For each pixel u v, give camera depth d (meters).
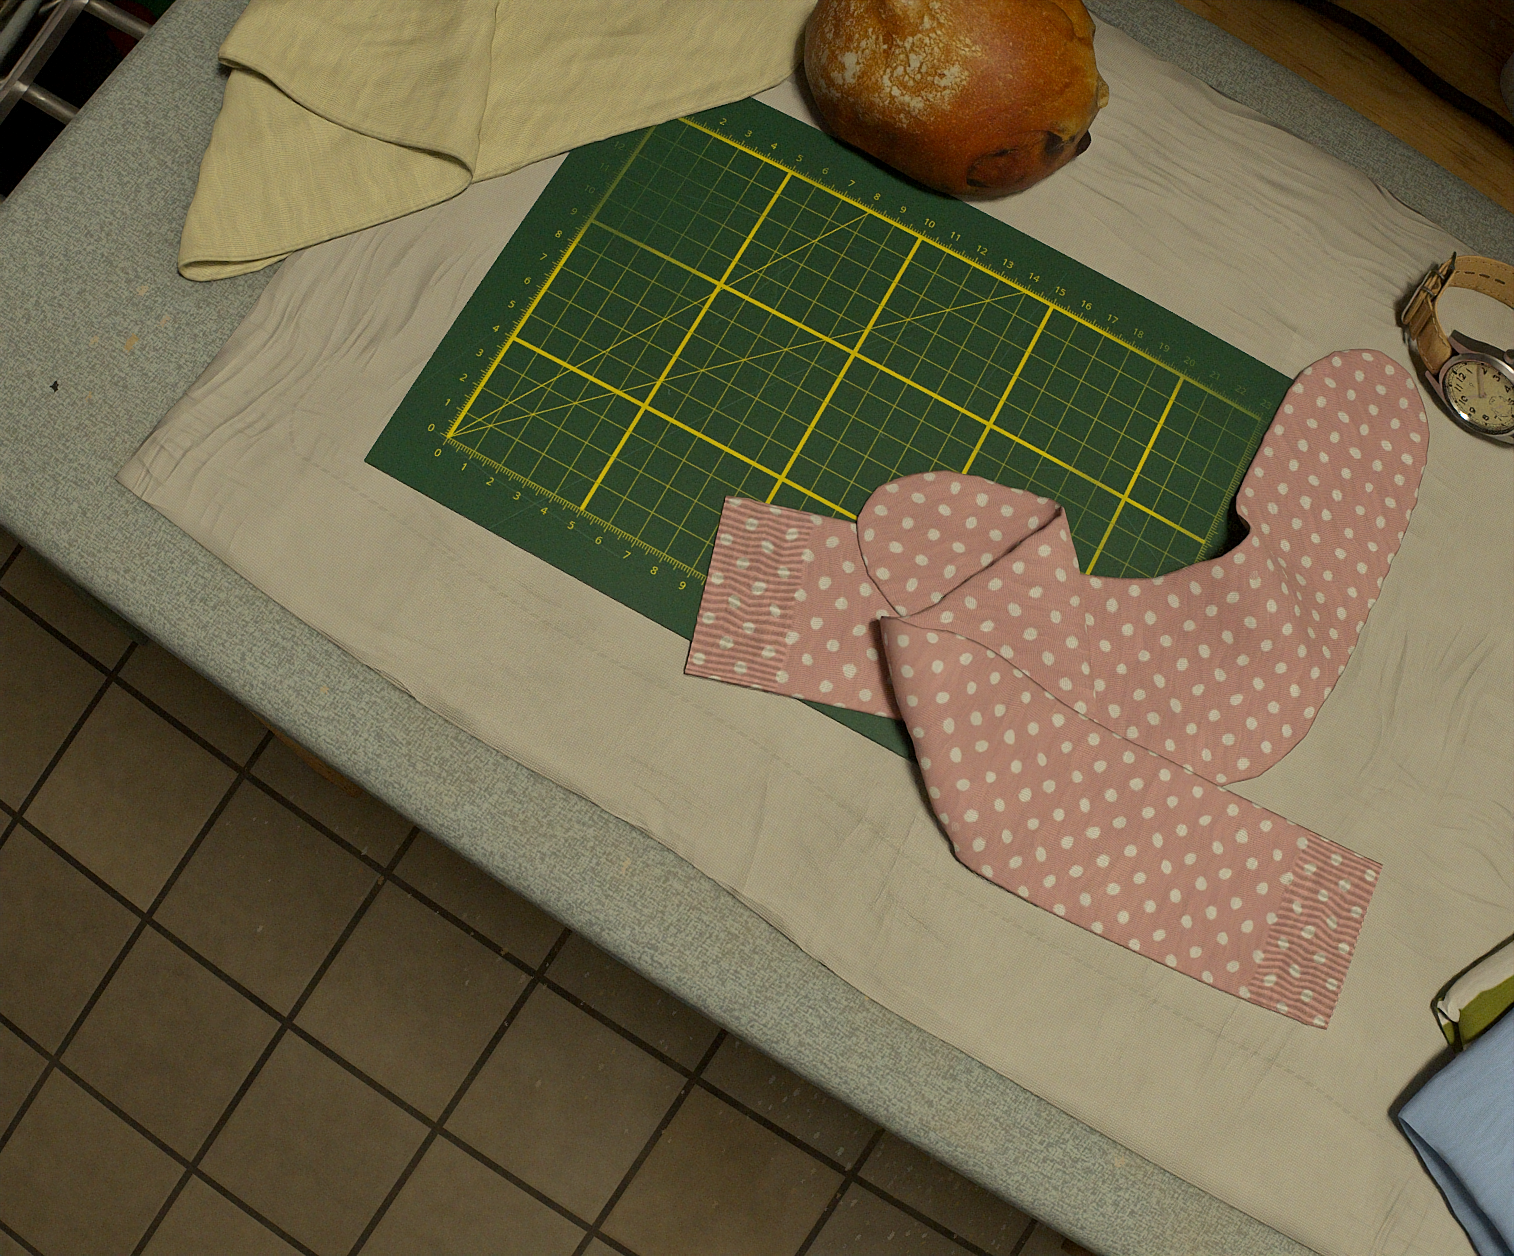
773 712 0.531
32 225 0.571
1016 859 0.512
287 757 1.409
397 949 1.370
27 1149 1.311
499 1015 1.358
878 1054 0.504
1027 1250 1.316
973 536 0.542
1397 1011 0.508
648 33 0.592
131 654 1.429
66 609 1.438
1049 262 0.572
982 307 0.567
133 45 1.382
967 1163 0.499
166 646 0.542
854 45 0.543
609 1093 1.344
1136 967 0.512
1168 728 0.527
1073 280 0.571
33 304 0.563
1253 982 0.507
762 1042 0.510
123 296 0.564
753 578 0.537
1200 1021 0.507
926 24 0.530
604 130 0.579
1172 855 0.518
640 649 0.535
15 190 0.578
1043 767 0.517
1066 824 0.517
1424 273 0.580
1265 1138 0.496
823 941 0.512
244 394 0.554
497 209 0.575
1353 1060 0.500
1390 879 0.521
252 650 0.532
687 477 0.548
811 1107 1.345
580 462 0.548
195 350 0.559
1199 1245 0.490
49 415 0.552
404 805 0.525
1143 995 0.509
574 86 0.585
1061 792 0.518
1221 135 0.591
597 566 0.539
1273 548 0.543
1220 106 0.595
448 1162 1.324
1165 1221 0.492
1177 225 0.581
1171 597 0.534
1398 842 0.524
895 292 0.567
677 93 0.583
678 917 0.514
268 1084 1.336
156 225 0.572
